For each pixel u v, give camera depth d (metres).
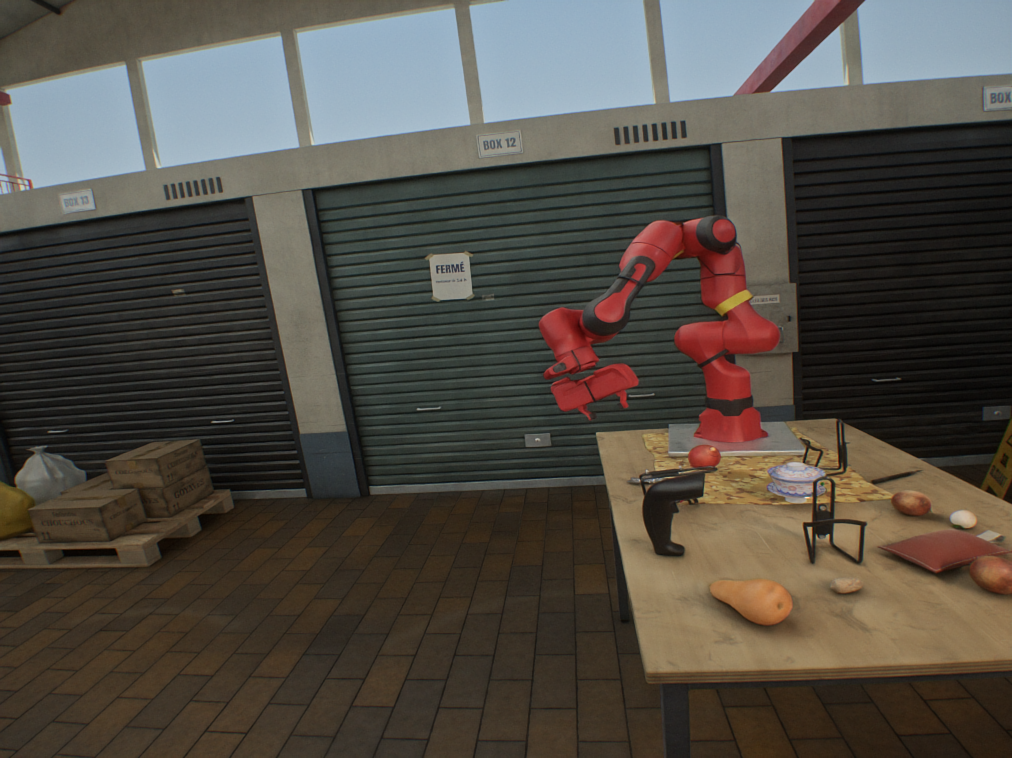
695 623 0.757
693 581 0.867
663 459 1.487
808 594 0.799
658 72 9.489
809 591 0.806
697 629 0.743
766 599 0.718
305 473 3.489
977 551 0.822
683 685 0.689
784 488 1.111
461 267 3.145
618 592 1.902
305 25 9.910
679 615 0.780
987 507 1.015
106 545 2.676
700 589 0.842
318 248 3.171
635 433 1.779
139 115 10.585
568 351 1.350
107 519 2.710
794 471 1.109
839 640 0.688
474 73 9.807
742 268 1.487
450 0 9.570
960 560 0.811
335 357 3.302
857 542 0.938
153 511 3.008
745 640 0.709
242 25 10.019
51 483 3.140
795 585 0.826
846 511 1.064
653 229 1.411
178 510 3.064
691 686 0.689
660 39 9.366
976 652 0.634
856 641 0.682
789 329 2.894
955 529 0.944
